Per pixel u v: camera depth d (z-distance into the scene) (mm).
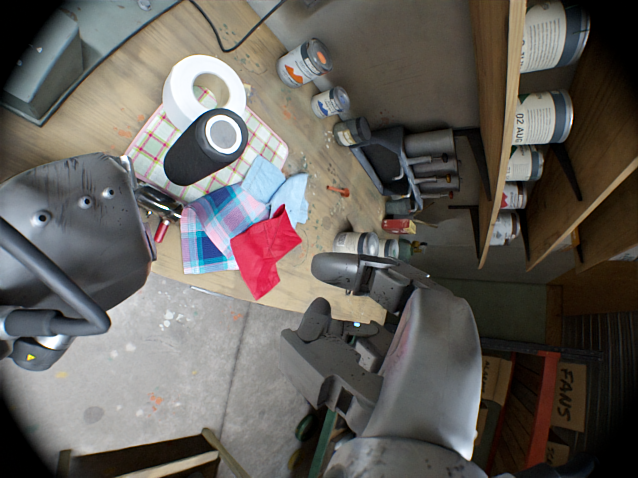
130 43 216
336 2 362
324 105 601
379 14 369
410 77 521
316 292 673
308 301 643
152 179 291
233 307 1398
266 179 477
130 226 97
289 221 555
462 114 575
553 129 255
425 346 70
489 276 2101
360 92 630
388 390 63
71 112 178
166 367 979
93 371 663
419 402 54
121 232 90
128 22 198
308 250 637
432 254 1935
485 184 540
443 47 399
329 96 577
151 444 815
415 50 434
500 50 193
